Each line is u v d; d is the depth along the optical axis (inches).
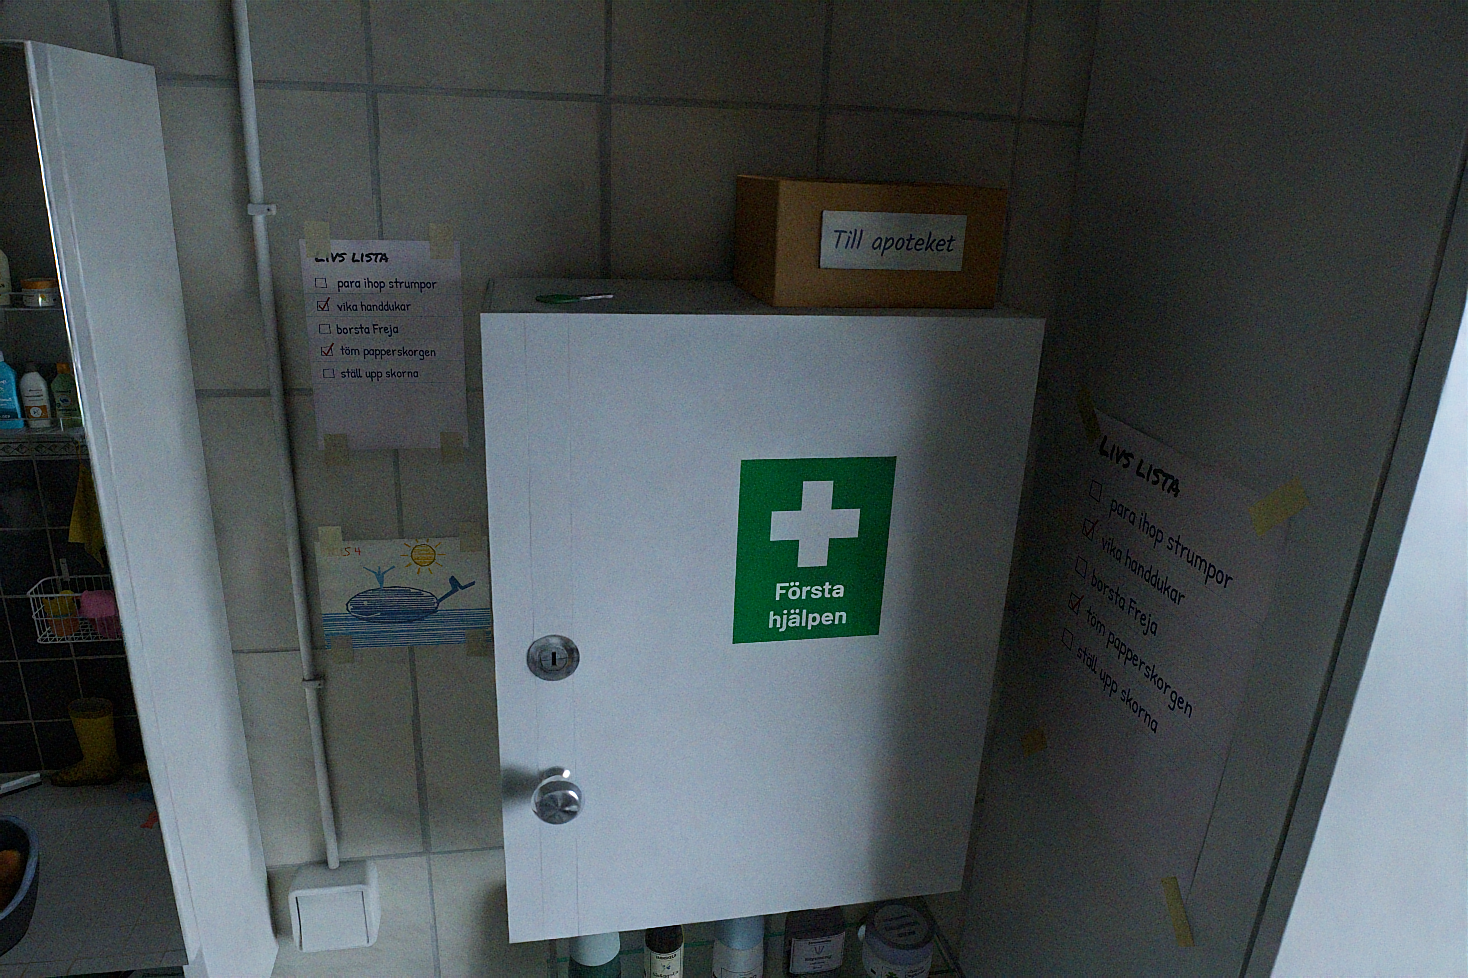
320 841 31.25
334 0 23.67
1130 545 26.78
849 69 26.70
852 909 36.77
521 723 24.19
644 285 26.05
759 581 24.20
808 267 23.06
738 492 23.33
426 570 28.88
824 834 27.28
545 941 34.37
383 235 25.70
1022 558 32.89
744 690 25.18
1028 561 32.49
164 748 22.92
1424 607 19.02
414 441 27.56
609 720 24.67
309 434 26.99
